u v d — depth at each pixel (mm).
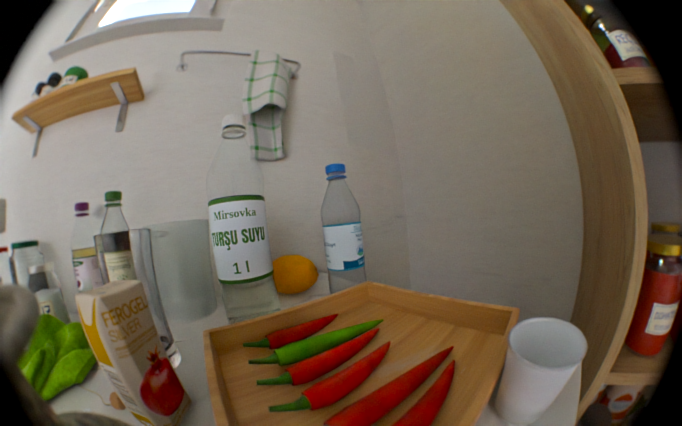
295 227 464
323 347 161
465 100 422
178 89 302
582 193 207
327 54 518
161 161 302
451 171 514
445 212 551
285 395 111
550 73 179
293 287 329
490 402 73
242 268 214
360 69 592
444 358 121
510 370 62
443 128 505
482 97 377
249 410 93
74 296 168
